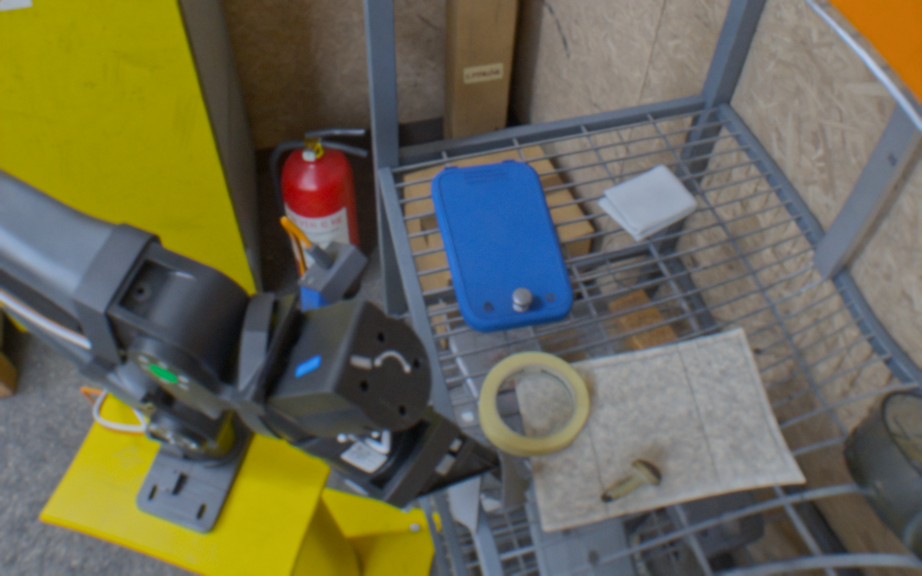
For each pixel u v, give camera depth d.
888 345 0.625
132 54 1.042
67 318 0.442
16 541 1.151
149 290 0.363
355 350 0.340
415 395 0.352
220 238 1.339
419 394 0.354
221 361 0.353
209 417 0.456
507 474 0.457
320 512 0.697
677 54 1.088
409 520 1.173
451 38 1.654
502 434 0.576
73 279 0.351
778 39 0.844
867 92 0.692
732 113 0.944
